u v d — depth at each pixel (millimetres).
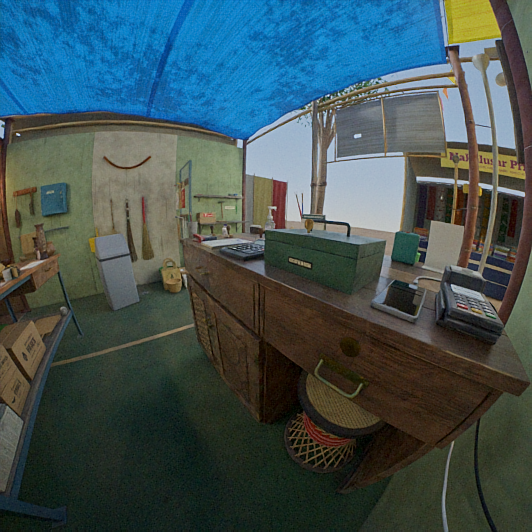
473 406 98
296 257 370
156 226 2263
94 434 409
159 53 641
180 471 410
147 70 780
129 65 647
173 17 361
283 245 395
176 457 469
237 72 1040
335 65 921
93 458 295
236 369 670
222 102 1495
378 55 678
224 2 330
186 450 515
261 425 693
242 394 698
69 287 1546
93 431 421
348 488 290
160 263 2434
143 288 2183
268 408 612
